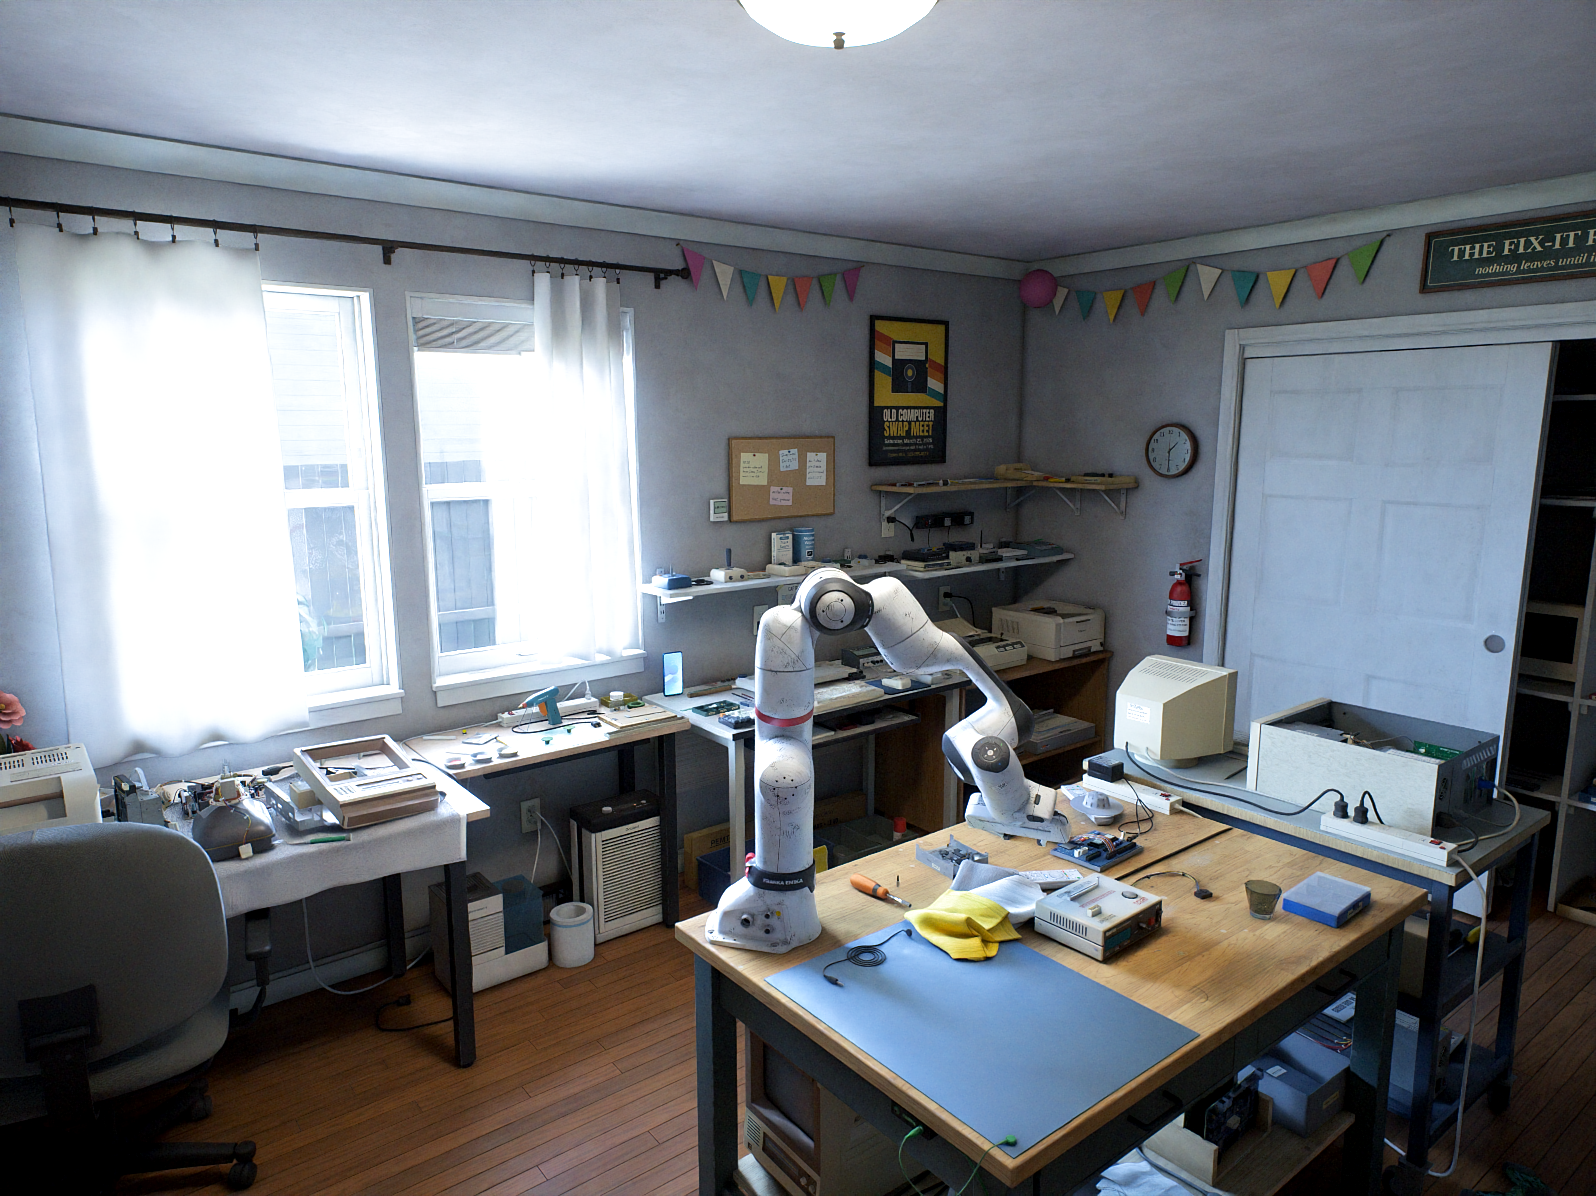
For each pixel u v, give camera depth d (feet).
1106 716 15.459
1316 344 12.550
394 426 10.294
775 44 6.479
